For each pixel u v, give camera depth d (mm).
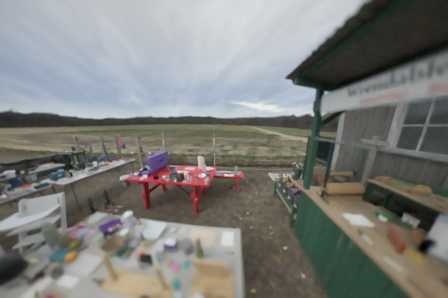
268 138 15695
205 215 2282
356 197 1228
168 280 680
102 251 778
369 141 2186
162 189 3227
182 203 2643
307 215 1434
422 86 474
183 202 2675
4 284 589
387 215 933
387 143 1877
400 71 548
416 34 530
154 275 714
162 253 865
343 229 888
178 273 735
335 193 1234
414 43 580
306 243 1407
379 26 540
